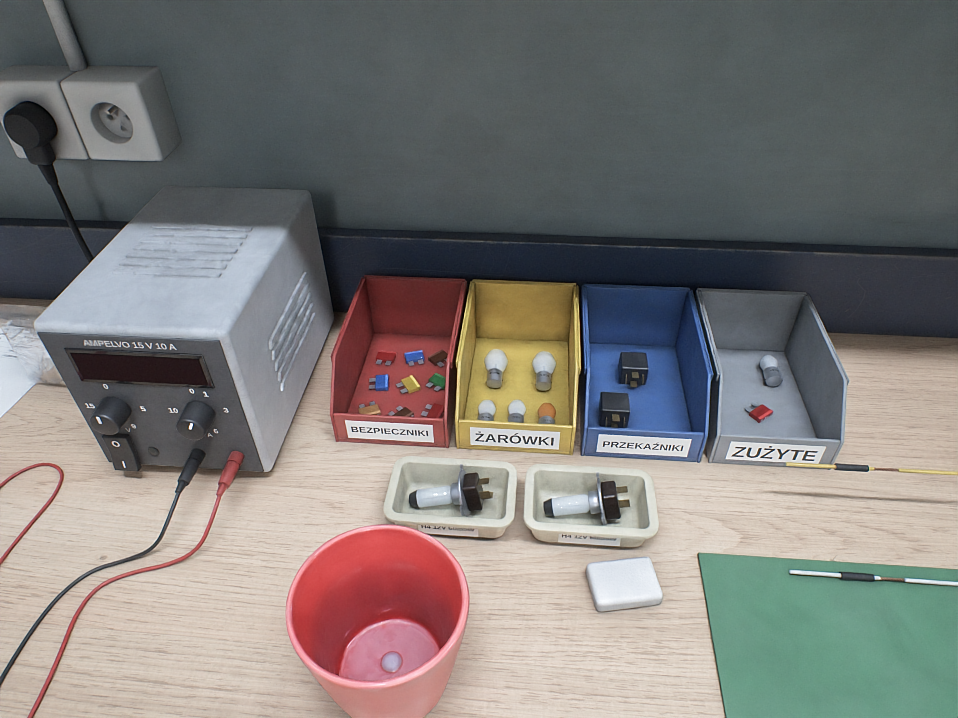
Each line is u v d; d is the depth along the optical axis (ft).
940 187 2.159
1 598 1.680
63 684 1.518
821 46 1.925
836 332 2.417
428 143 2.218
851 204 2.224
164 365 1.668
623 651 1.558
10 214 2.544
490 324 2.367
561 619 1.619
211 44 2.073
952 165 2.110
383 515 1.855
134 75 2.066
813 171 2.164
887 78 1.964
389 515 1.734
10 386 2.270
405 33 2.003
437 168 2.272
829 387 1.963
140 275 1.784
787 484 1.914
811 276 2.278
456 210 2.368
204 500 1.902
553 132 2.157
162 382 1.708
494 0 1.924
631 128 2.127
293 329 2.030
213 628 1.614
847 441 2.033
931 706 1.445
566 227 2.373
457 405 1.956
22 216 2.545
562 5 1.917
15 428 2.124
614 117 2.109
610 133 2.143
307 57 2.073
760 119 2.073
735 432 2.050
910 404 2.147
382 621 1.592
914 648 1.541
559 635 1.589
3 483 1.946
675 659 1.542
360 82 2.109
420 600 1.545
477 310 2.332
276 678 1.522
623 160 2.197
